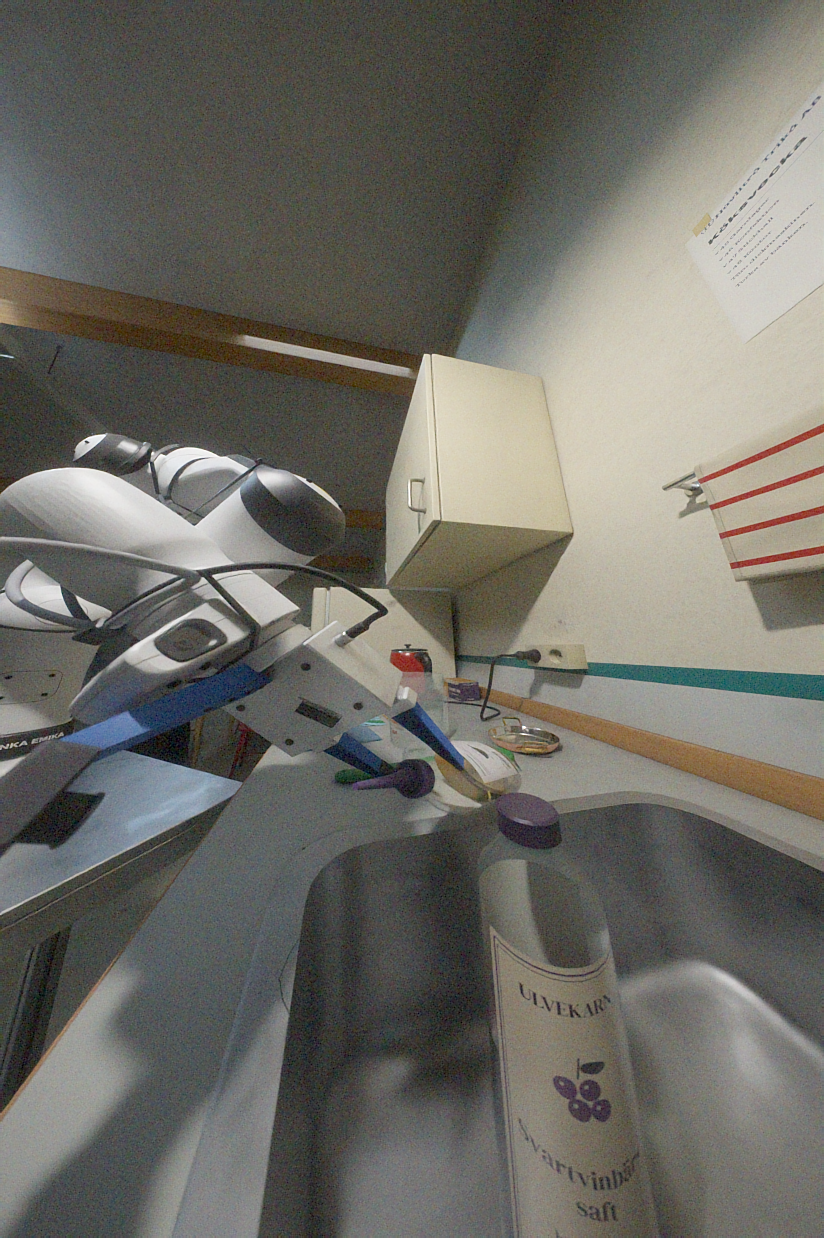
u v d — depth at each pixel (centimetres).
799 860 22.1
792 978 21.6
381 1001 21.1
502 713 72.3
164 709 11.8
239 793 33.4
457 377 66.1
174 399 176.0
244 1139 9.7
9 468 241.1
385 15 69.6
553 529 59.4
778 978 22.2
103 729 10.0
